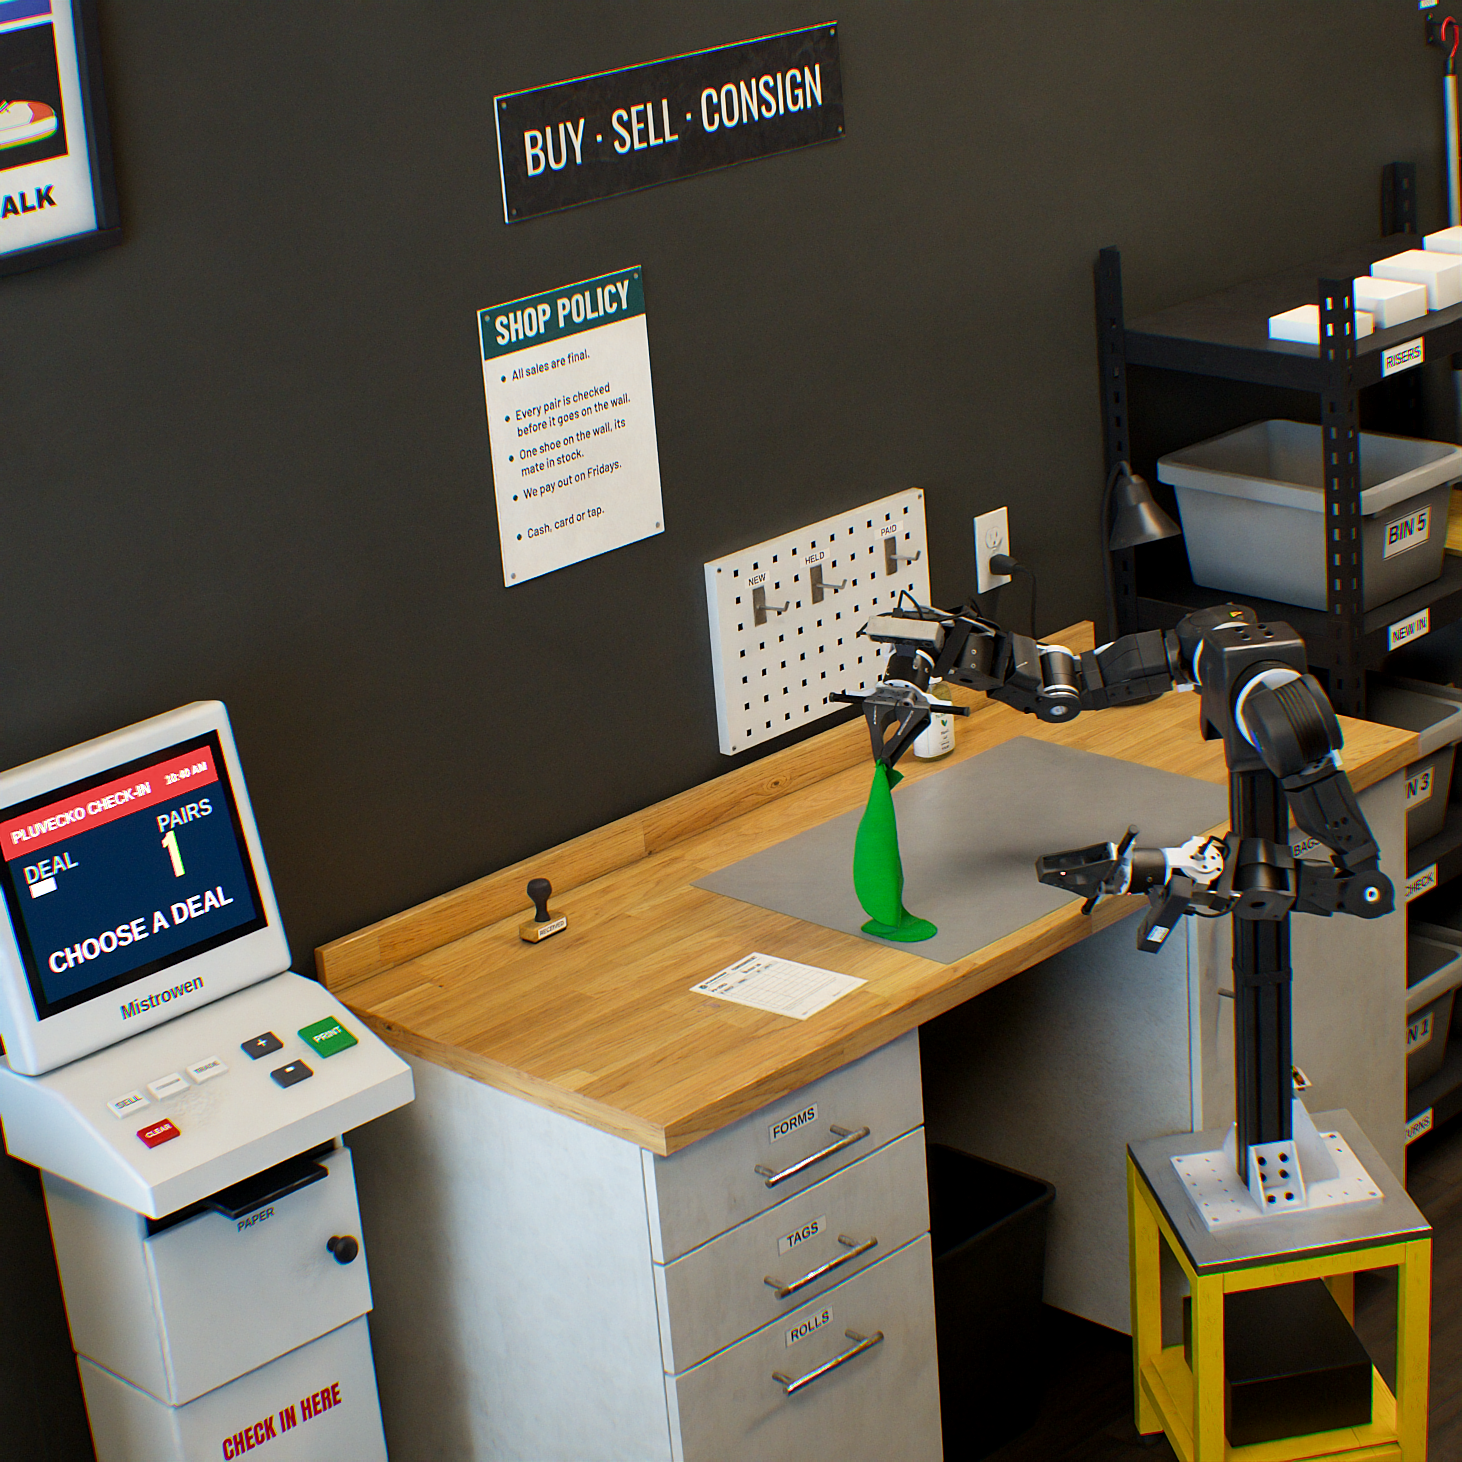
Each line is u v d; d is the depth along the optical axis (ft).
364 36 12.971
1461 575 16.774
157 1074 12.202
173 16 12.311
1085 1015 15.250
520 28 13.527
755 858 14.678
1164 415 17.022
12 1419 12.991
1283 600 16.558
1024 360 16.158
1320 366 15.572
